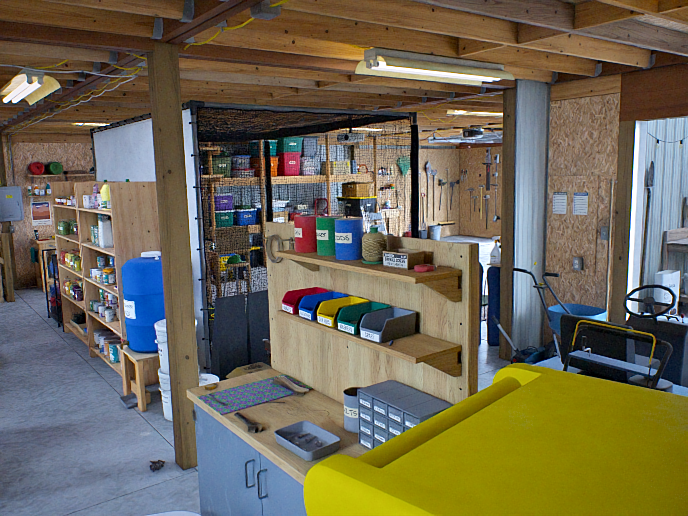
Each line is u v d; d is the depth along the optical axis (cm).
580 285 542.3
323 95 590.3
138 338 465.3
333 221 214.3
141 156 569.8
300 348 262.9
